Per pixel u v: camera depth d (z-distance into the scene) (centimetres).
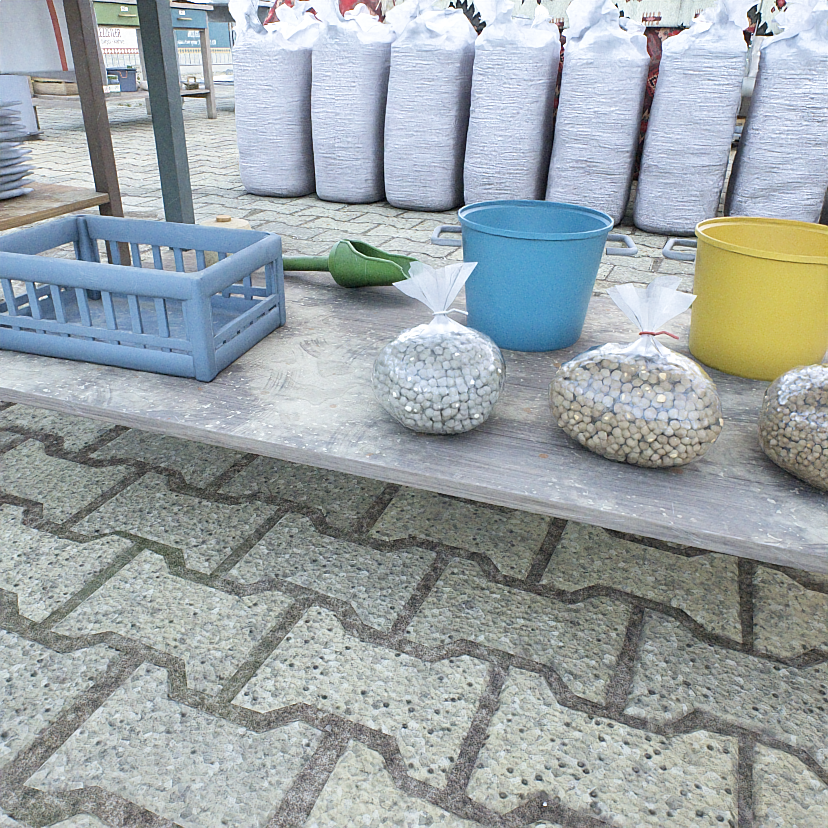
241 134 266.8
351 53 243.7
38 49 118.7
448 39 236.0
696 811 58.1
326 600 79.1
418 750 62.5
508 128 235.4
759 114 213.6
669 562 86.1
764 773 61.3
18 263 76.8
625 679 70.5
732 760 62.4
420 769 60.9
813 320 76.7
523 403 74.7
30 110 399.0
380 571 83.4
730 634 75.9
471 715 66.0
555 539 90.1
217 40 1143.5
